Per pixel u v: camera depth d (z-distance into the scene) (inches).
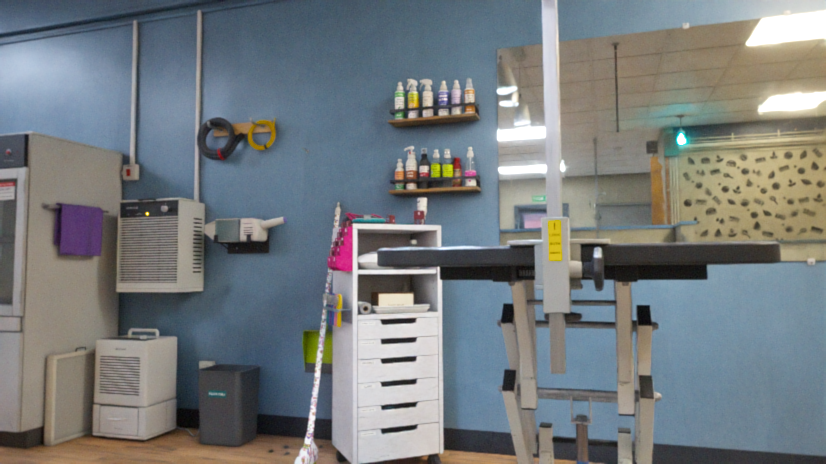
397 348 100.06
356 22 123.93
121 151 140.04
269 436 122.34
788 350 96.98
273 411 123.96
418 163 117.93
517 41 113.55
